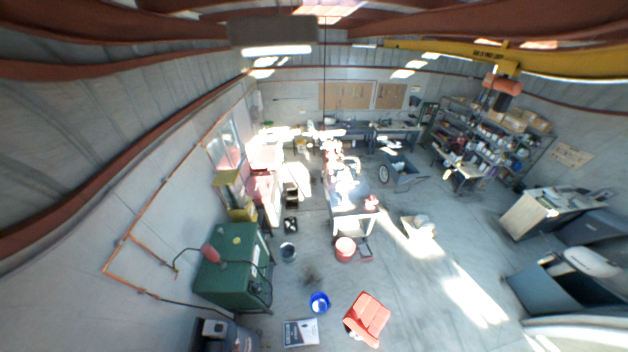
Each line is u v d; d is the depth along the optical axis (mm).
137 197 1013
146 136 1115
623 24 429
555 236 2994
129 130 1008
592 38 1264
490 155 3778
